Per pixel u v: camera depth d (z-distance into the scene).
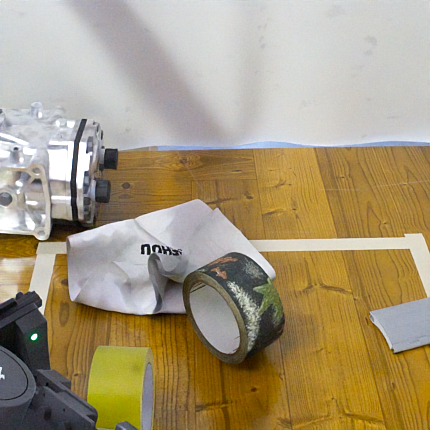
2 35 1.133
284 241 1.038
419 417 0.784
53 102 1.191
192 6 1.119
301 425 0.780
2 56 1.151
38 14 1.113
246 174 1.177
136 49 1.151
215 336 0.870
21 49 1.146
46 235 1.021
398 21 1.143
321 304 0.934
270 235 1.050
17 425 0.379
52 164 0.986
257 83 1.197
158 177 1.171
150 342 0.883
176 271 0.891
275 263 1.000
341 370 0.843
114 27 1.124
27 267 0.995
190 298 0.862
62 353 0.867
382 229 1.059
